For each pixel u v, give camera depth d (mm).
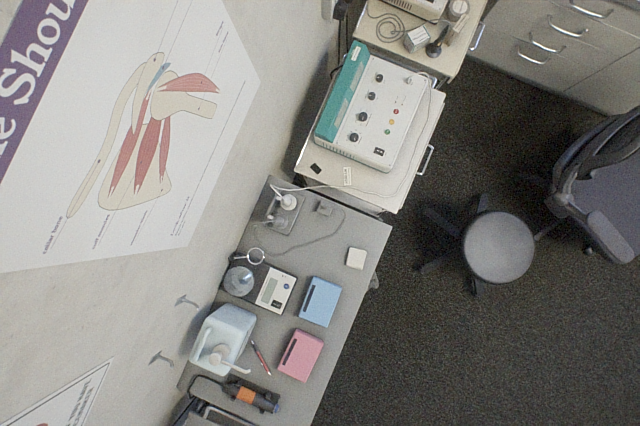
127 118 465
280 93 1097
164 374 1132
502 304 2155
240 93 792
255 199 1353
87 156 424
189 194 750
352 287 1371
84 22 347
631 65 1662
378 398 2125
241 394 1297
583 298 2156
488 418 2117
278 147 1368
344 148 1321
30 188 366
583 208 1744
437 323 2149
